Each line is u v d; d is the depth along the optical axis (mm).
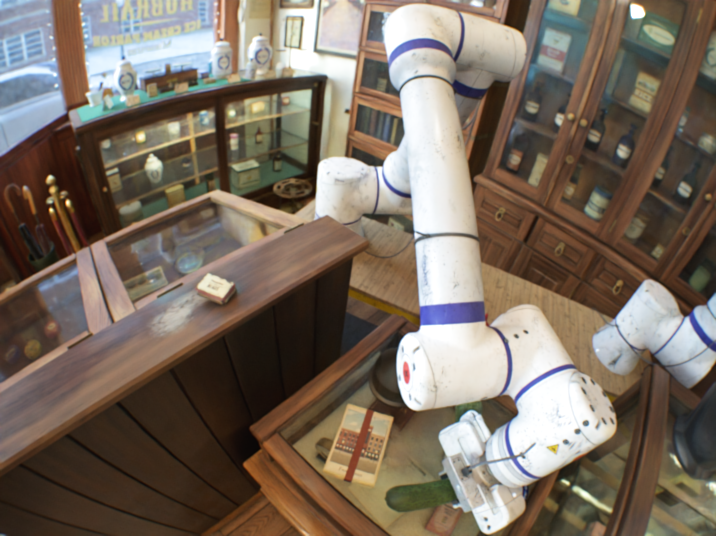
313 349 734
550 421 330
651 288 760
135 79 1414
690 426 339
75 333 635
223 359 501
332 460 506
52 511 302
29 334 590
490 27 469
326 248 594
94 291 515
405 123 462
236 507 965
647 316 740
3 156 1067
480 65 514
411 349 386
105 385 331
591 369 866
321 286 617
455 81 576
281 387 714
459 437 476
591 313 1065
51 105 2750
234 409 607
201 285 465
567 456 311
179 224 900
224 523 976
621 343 833
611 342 869
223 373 520
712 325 564
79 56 1428
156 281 812
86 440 330
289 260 558
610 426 291
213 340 434
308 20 2111
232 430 646
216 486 739
